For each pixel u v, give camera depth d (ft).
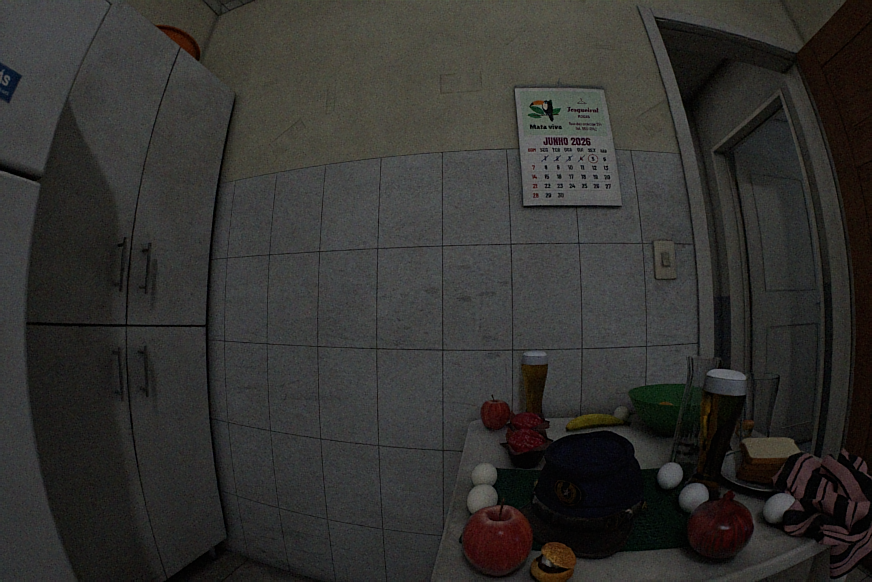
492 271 3.285
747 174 5.996
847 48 1.792
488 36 3.497
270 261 3.657
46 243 1.643
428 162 3.467
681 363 2.934
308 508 3.375
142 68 2.328
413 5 3.692
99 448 1.999
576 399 3.073
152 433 2.658
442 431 3.235
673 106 3.082
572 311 3.145
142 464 2.449
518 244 3.268
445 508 3.164
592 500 1.184
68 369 1.824
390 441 3.301
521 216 3.284
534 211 3.269
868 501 0.549
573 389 3.085
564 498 1.231
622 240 3.119
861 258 2.375
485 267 3.298
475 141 3.412
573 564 0.909
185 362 3.254
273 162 3.767
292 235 3.637
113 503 1.983
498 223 3.312
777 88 3.791
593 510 1.174
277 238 3.666
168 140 2.893
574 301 3.149
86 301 2.060
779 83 3.700
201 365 3.502
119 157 2.306
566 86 3.269
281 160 3.750
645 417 2.260
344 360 3.435
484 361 3.231
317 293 3.535
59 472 1.524
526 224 3.271
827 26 1.961
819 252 3.493
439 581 0.969
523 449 1.915
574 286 3.160
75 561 1.346
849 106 2.117
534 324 3.189
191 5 3.664
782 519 0.820
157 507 2.489
